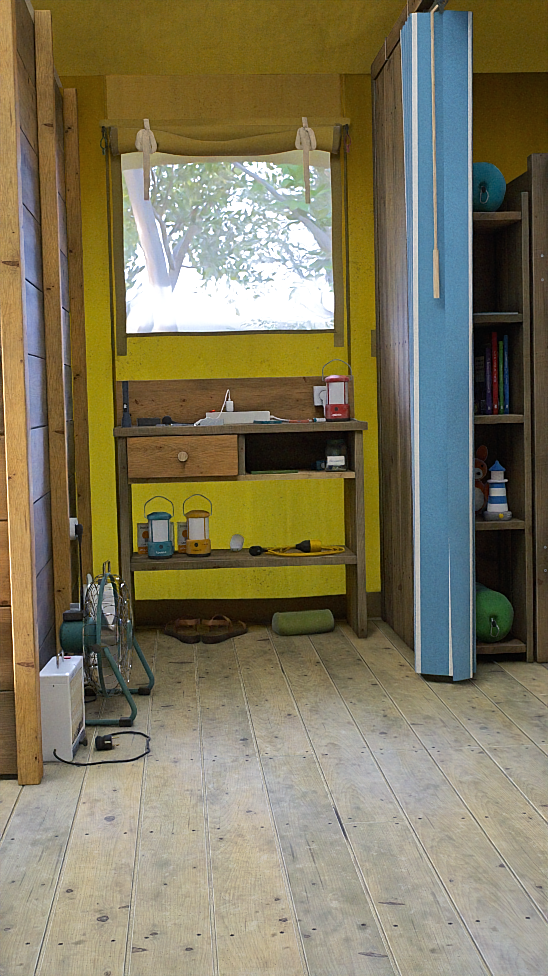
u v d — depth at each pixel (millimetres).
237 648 4682
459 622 3941
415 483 4018
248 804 2894
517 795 2911
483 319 4226
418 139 3933
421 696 3877
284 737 3451
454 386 3921
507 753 3248
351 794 2947
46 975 2056
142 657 3975
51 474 4029
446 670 4019
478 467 4434
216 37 4847
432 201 3937
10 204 2986
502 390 4379
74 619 3758
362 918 2250
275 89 5074
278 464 5085
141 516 5149
